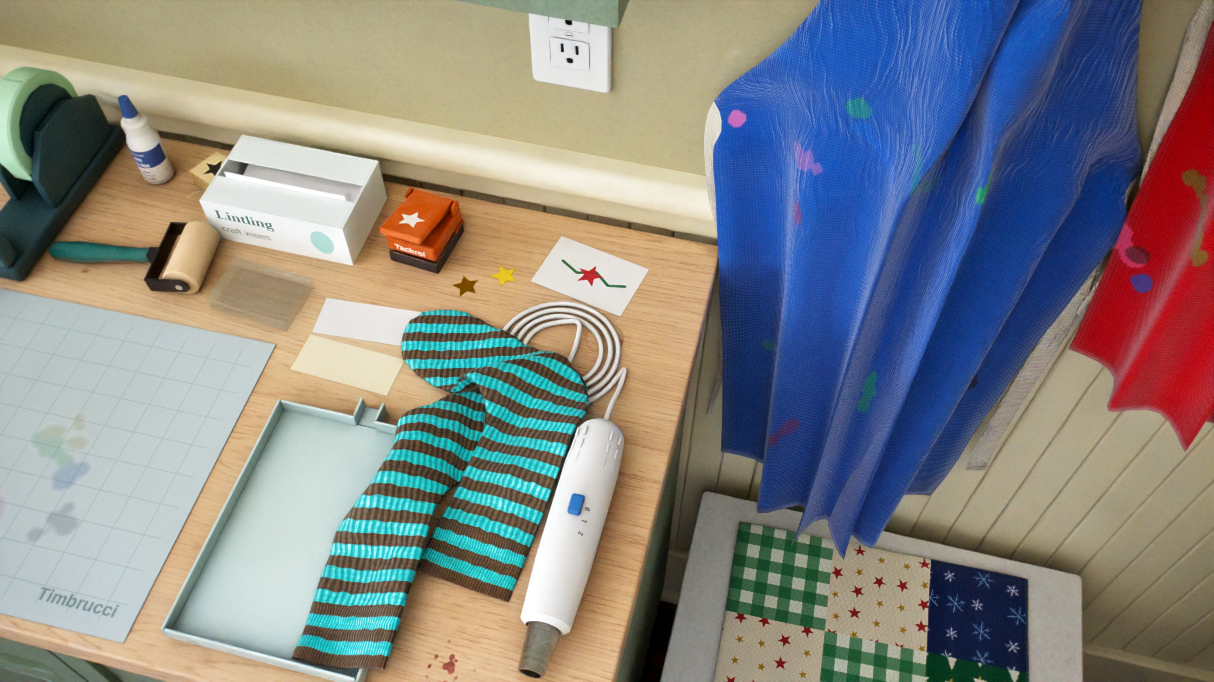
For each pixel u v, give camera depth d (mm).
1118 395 869
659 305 939
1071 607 1283
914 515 1355
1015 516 1297
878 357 944
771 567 1304
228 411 869
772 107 847
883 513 1091
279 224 938
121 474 834
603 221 1043
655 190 955
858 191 828
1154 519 1227
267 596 776
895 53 726
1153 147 788
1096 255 873
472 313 932
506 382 852
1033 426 1140
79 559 793
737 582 1292
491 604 777
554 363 872
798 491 1144
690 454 1370
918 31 697
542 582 745
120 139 1036
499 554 793
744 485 1401
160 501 821
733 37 829
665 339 918
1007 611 1275
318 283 949
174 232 964
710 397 1250
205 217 993
